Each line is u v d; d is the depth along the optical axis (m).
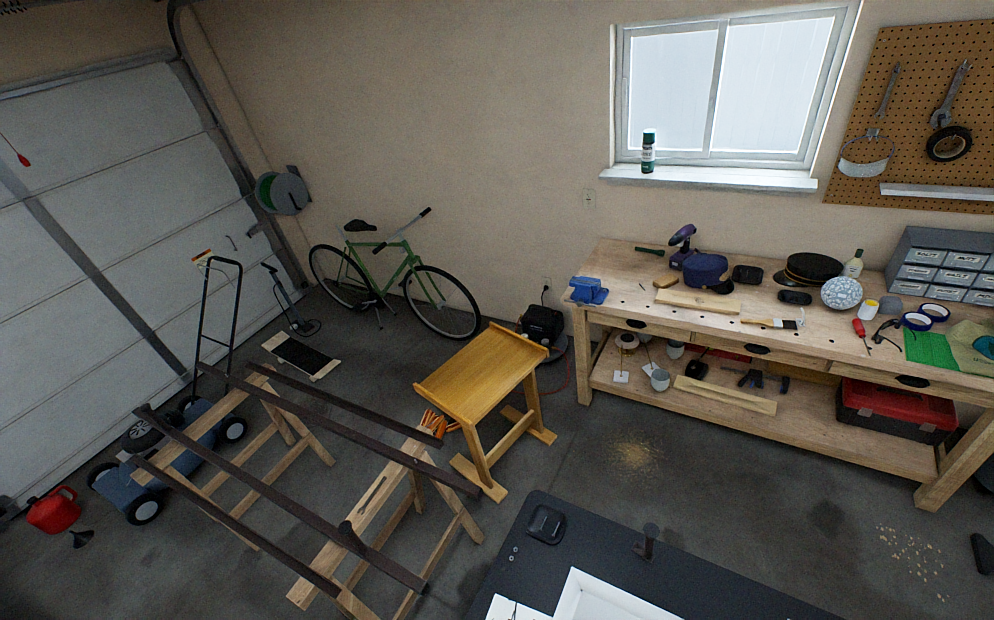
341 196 3.557
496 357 2.160
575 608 1.276
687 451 2.419
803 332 1.795
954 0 1.420
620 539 1.419
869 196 1.836
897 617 1.737
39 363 2.713
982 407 2.170
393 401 3.040
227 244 3.549
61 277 2.721
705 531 2.088
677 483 2.288
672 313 2.003
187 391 3.457
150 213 3.054
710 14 1.802
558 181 2.522
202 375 3.584
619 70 2.091
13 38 2.388
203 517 2.562
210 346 3.596
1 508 2.626
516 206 2.776
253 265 3.769
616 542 1.414
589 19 1.946
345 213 3.672
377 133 2.954
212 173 3.345
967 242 1.706
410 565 2.174
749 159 2.083
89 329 2.892
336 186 3.509
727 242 2.270
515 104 2.358
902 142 1.679
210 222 3.404
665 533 2.109
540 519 1.507
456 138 2.675
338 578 2.179
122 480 2.671
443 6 2.218
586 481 2.373
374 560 1.469
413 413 2.929
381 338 3.600
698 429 2.513
